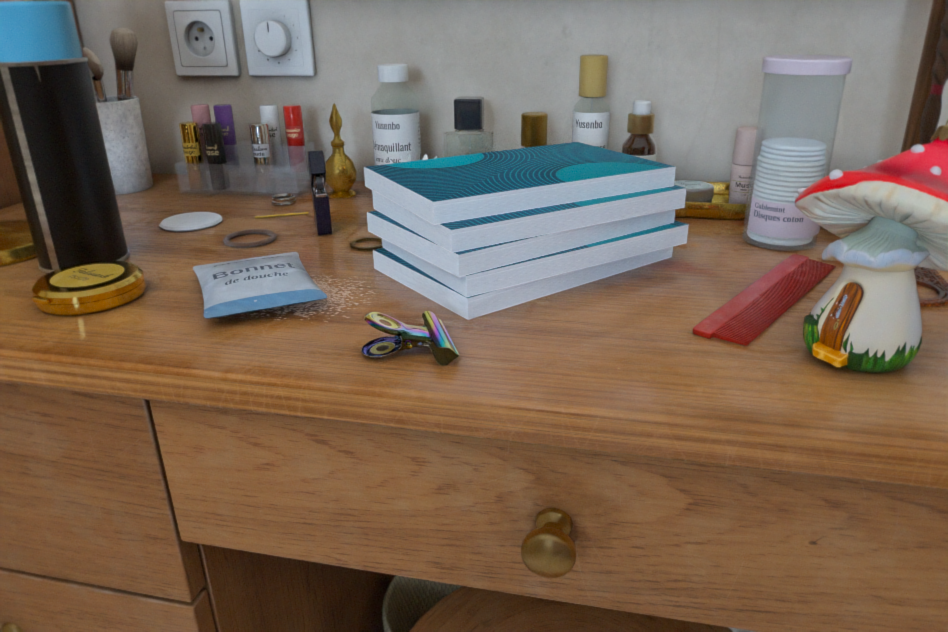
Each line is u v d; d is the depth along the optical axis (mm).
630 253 528
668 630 612
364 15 772
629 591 420
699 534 393
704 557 399
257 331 452
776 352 414
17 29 488
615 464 388
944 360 402
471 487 416
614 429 358
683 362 405
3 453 496
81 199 542
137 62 853
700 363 403
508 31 746
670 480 384
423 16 759
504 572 436
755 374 390
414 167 546
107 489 486
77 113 525
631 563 412
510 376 392
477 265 457
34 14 490
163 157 896
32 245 593
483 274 461
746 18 692
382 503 436
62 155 525
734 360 406
